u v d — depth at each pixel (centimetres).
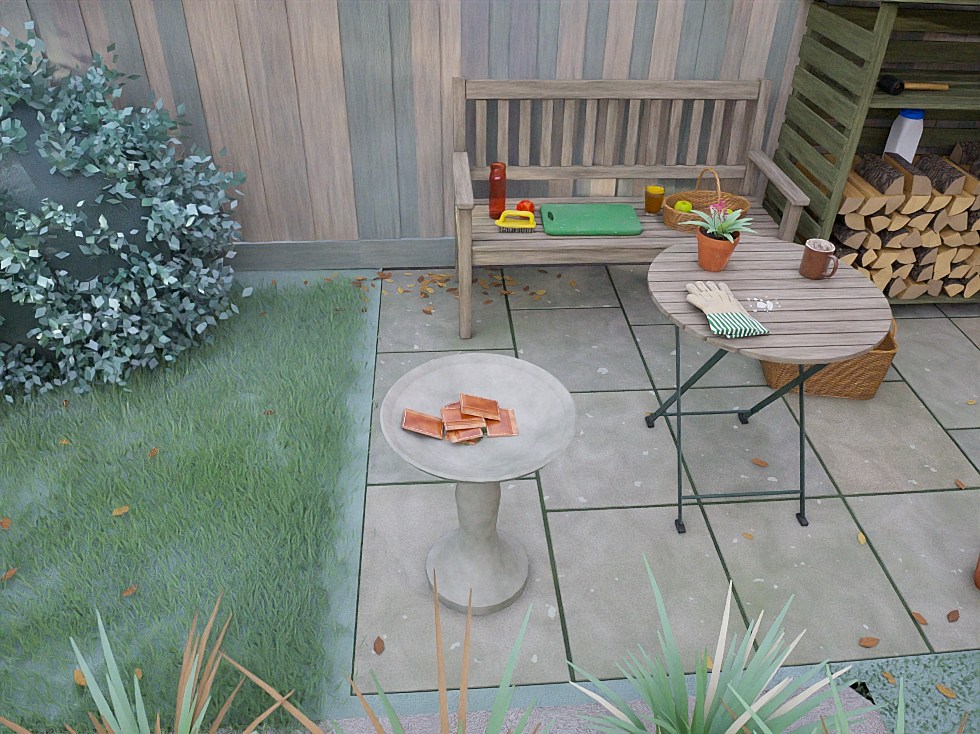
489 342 315.1
